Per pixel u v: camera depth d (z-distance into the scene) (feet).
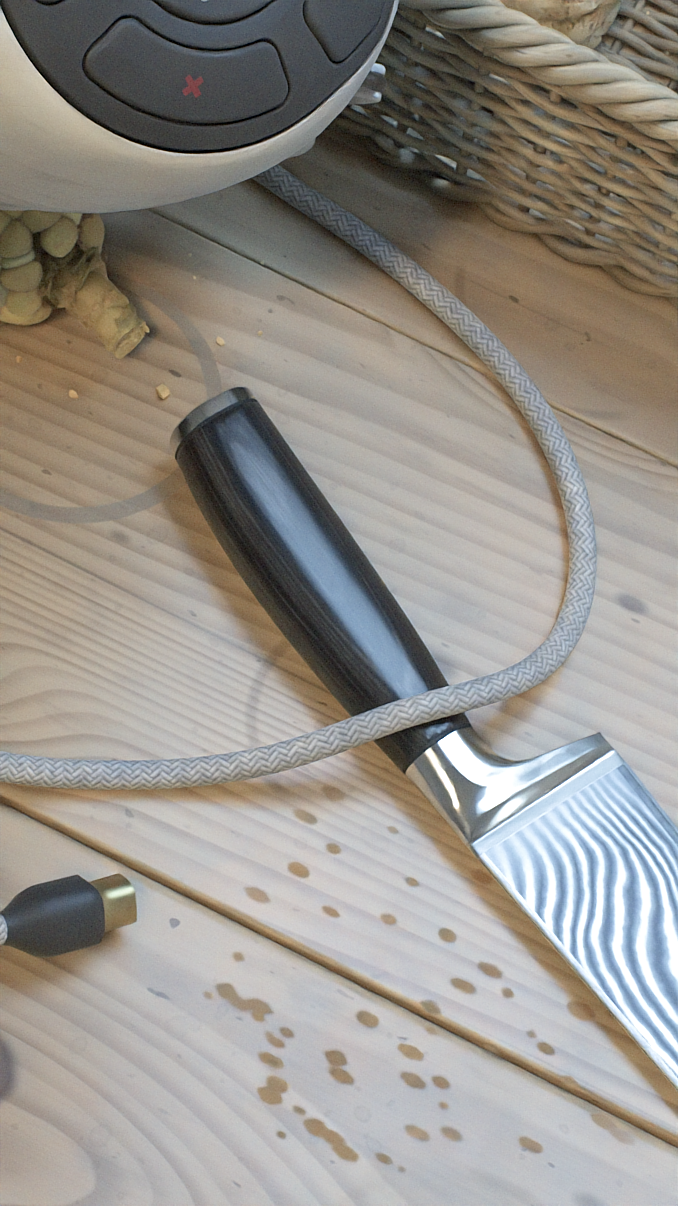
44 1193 1.953
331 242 2.391
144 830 2.099
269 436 2.205
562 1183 2.015
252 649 2.188
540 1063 2.057
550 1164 2.020
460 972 2.082
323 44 1.363
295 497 2.179
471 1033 2.061
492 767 2.119
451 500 2.283
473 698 2.112
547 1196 2.008
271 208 2.399
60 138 1.330
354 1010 2.055
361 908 2.095
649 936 2.096
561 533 2.284
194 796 2.119
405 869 2.116
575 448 2.326
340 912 2.091
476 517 2.279
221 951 2.061
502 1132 2.026
